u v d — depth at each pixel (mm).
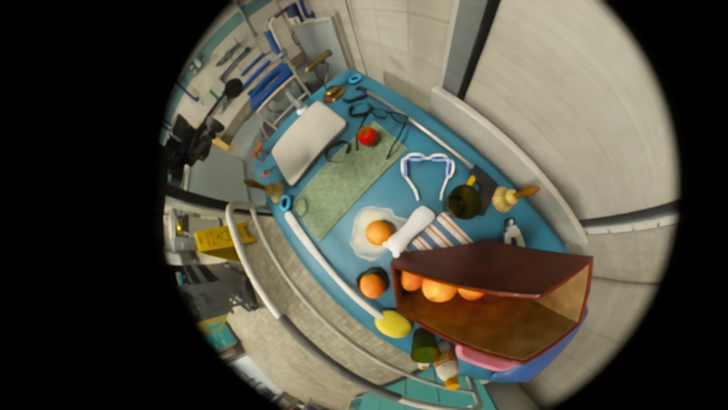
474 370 262
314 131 445
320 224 392
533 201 432
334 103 504
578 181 271
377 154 448
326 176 427
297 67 1367
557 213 361
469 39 223
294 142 435
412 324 331
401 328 295
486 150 450
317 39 638
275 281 760
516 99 282
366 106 499
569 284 111
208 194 399
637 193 95
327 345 646
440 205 421
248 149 1041
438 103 439
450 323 182
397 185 431
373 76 836
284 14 518
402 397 120
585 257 97
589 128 170
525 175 386
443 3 229
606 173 177
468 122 414
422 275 202
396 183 433
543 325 104
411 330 325
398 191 427
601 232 241
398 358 664
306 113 468
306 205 395
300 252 369
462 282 155
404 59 551
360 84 531
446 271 203
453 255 291
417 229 359
